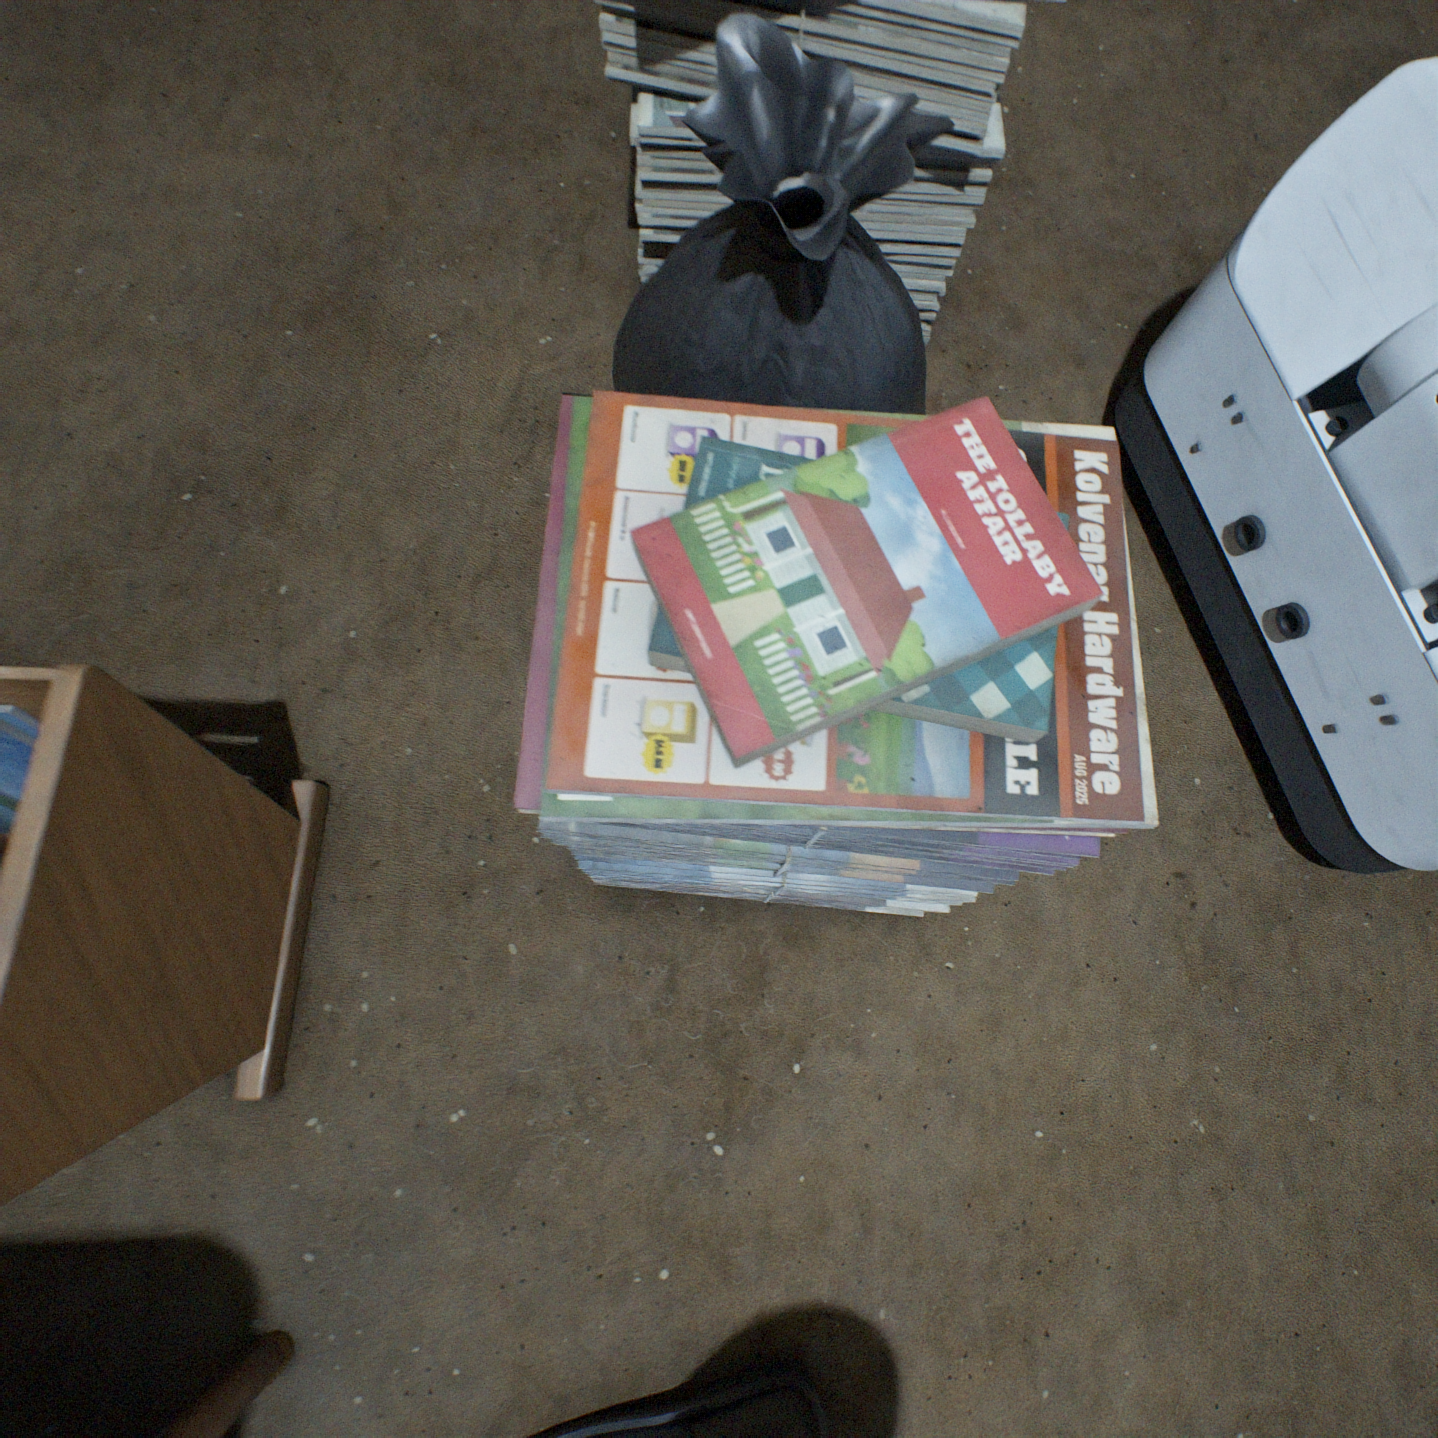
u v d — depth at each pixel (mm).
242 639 753
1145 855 788
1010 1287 684
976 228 957
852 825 408
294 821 674
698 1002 715
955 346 912
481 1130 673
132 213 851
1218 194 1008
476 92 934
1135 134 1019
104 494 774
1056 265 955
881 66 601
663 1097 693
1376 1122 748
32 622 738
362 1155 660
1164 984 759
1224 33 1079
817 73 478
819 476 390
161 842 512
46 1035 430
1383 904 800
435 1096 676
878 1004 730
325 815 722
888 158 466
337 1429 614
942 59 590
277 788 723
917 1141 705
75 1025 449
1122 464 895
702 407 434
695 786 384
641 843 488
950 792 396
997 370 910
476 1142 670
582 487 416
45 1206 630
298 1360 622
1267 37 1085
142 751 491
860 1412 651
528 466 824
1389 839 674
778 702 360
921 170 691
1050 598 386
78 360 805
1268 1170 728
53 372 799
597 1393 636
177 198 861
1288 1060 753
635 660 396
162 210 855
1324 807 729
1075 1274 691
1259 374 662
